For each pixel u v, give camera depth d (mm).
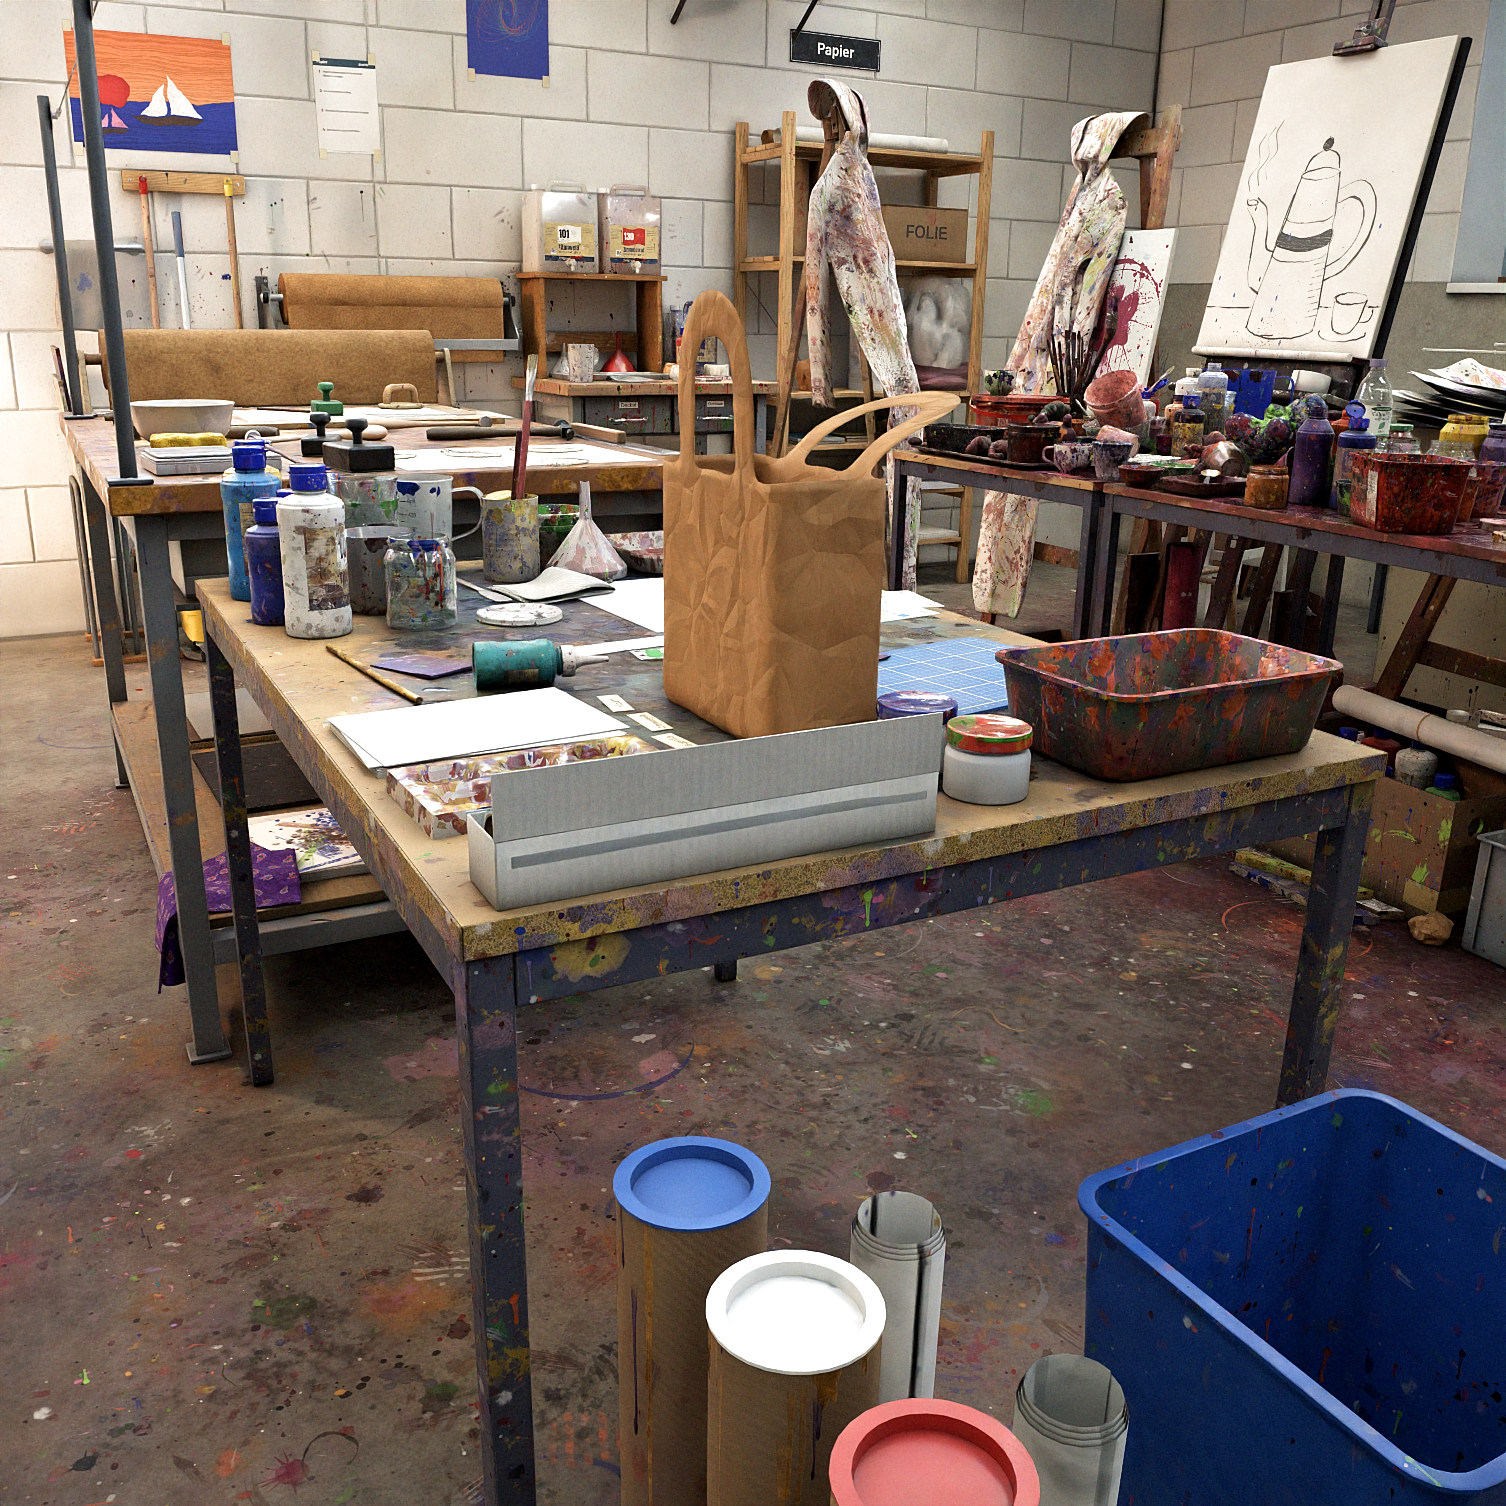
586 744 1085
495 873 815
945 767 1035
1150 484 2998
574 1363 1486
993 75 5797
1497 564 2269
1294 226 3729
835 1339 652
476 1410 1418
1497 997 2338
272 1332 1520
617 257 5021
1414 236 3438
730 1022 2218
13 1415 1392
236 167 4567
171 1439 1369
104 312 1736
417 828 952
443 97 4807
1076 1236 1710
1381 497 2400
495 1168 860
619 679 1348
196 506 1829
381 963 2395
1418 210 3425
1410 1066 2115
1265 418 3062
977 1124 1947
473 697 1276
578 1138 1897
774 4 5270
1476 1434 1031
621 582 1825
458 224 4950
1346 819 1167
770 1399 629
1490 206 5067
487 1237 872
